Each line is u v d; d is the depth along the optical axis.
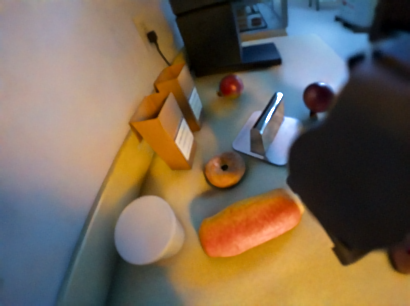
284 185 0.317
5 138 0.162
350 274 0.194
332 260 0.216
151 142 0.331
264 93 0.506
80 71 0.276
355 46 2.129
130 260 0.303
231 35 0.524
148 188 0.404
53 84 0.228
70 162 0.260
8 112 0.165
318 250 0.232
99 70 0.320
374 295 0.163
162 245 0.308
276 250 0.252
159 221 0.342
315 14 3.507
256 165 0.362
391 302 0.147
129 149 0.378
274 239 0.264
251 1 0.473
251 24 1.256
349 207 0.054
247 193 0.330
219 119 0.486
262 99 0.490
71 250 0.238
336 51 2.148
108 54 0.340
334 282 0.196
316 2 3.670
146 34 0.461
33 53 0.189
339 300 0.178
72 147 0.265
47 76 0.216
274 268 0.236
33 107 0.199
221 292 0.234
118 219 0.328
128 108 0.410
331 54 0.558
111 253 0.296
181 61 0.670
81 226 0.266
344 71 0.476
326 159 0.056
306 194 0.076
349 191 0.051
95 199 0.296
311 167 0.065
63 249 0.225
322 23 3.000
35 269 0.175
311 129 0.057
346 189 0.052
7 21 0.142
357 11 2.183
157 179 0.414
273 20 1.293
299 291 0.205
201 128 0.483
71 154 0.262
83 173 0.283
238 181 0.344
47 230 0.206
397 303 0.143
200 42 0.559
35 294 0.163
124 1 0.370
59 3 0.212
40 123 0.210
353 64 0.064
